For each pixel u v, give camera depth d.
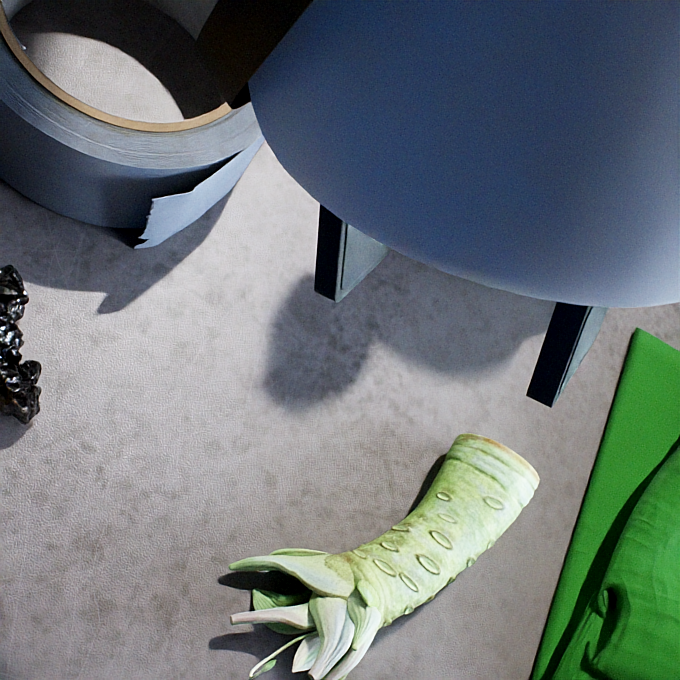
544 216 0.088
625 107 0.078
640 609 0.305
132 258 0.288
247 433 0.289
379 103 0.089
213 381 0.289
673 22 0.072
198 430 0.282
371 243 0.137
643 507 0.323
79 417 0.267
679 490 0.325
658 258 0.090
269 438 0.292
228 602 0.271
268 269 0.309
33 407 0.252
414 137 0.089
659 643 0.298
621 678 0.294
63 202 0.273
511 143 0.084
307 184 0.107
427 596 0.277
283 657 0.274
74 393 0.269
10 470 0.255
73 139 0.243
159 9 0.319
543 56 0.077
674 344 0.384
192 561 0.270
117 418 0.272
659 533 0.318
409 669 0.290
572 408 0.350
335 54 0.090
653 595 0.308
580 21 0.074
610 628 0.309
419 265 0.337
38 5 0.299
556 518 0.332
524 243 0.091
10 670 0.241
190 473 0.277
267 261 0.310
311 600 0.263
